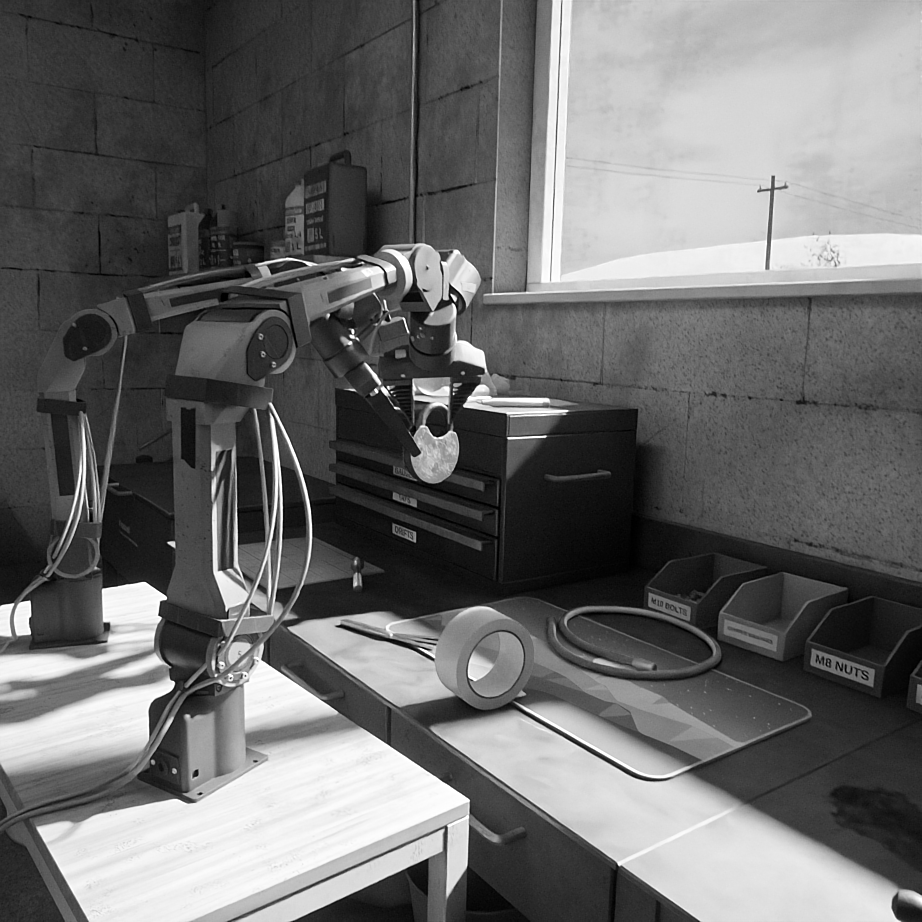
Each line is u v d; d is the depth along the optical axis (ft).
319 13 8.502
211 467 2.429
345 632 3.979
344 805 2.451
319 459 9.175
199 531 2.457
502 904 5.155
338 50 8.231
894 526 4.064
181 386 2.425
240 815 2.385
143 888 2.061
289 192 9.345
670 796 2.616
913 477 3.974
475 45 6.464
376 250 7.882
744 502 4.755
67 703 3.063
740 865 2.276
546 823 2.636
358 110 7.991
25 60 10.019
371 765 2.683
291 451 2.459
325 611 4.271
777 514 4.586
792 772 2.780
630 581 4.943
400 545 5.462
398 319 3.962
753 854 2.327
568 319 5.826
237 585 2.525
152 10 10.744
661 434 5.217
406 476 5.314
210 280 9.765
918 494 3.960
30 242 10.319
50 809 2.366
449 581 4.849
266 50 9.599
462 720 3.099
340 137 8.309
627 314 5.380
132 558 7.560
